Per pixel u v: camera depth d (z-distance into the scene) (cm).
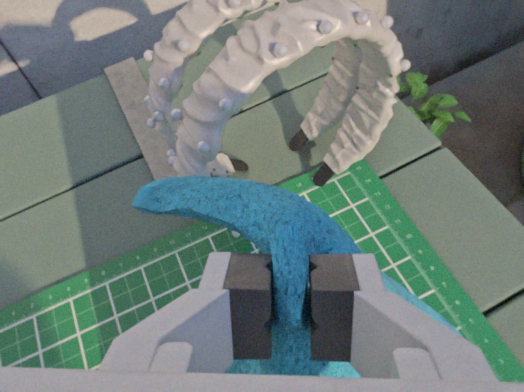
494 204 31.7
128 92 41.1
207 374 5.9
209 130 20.8
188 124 21.6
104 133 39.0
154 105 25.8
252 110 38.7
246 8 21.8
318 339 9.4
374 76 27.4
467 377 6.6
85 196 35.6
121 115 39.9
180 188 13.1
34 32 58.9
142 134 38.2
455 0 94.3
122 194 35.3
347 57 29.5
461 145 104.4
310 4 20.6
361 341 8.9
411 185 33.2
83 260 32.5
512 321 27.4
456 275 29.3
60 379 5.8
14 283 32.1
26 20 57.4
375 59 25.5
